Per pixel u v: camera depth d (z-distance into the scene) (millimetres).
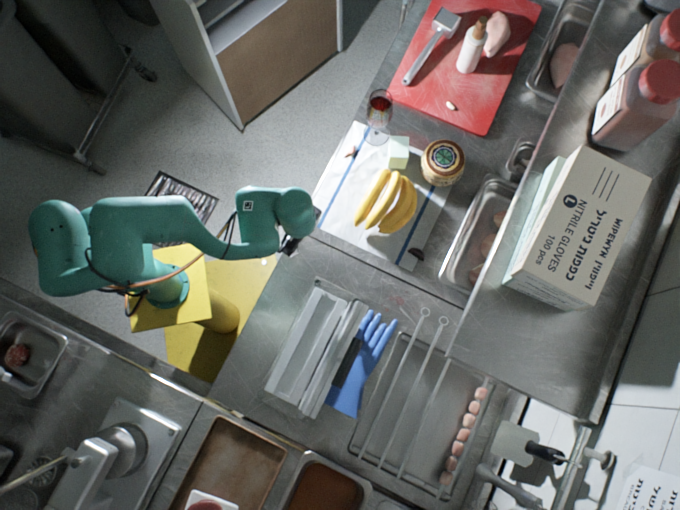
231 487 1382
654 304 961
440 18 1616
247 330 1472
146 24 2682
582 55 1147
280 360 1411
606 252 917
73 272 983
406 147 1505
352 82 2632
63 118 2189
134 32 2686
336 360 1304
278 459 1398
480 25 1439
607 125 1035
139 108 2596
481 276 1048
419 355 1458
